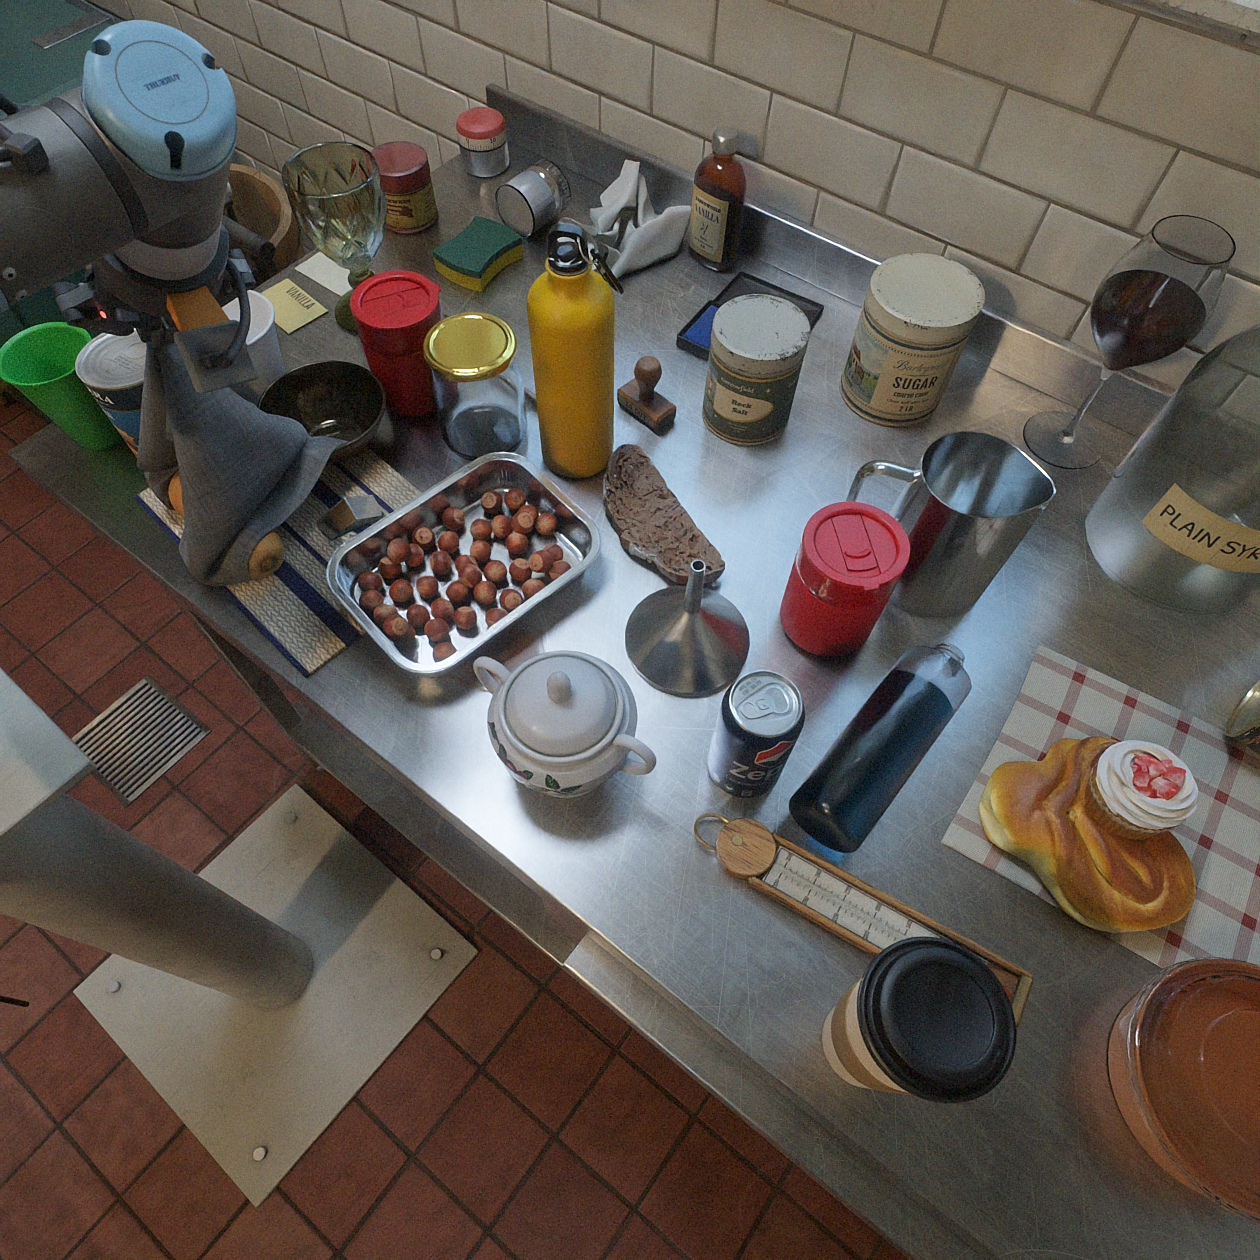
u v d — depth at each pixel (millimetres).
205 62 402
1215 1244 541
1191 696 737
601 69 999
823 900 641
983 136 792
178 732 1682
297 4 1244
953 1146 567
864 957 627
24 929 1496
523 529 787
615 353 946
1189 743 713
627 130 1035
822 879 649
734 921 639
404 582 761
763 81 887
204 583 763
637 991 661
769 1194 1307
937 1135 570
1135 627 771
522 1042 1412
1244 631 770
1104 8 674
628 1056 1402
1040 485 694
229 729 1691
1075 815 638
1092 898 614
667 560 786
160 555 805
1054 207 797
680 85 949
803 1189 1310
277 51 1347
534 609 772
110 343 791
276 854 1551
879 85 818
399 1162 1324
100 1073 1384
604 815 680
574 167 1108
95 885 849
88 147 384
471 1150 1333
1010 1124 574
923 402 867
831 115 869
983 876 658
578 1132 1347
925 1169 560
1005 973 616
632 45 952
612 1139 1342
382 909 1503
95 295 544
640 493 826
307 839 1566
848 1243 1276
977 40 742
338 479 847
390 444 876
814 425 893
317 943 1474
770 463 867
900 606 776
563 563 775
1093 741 680
